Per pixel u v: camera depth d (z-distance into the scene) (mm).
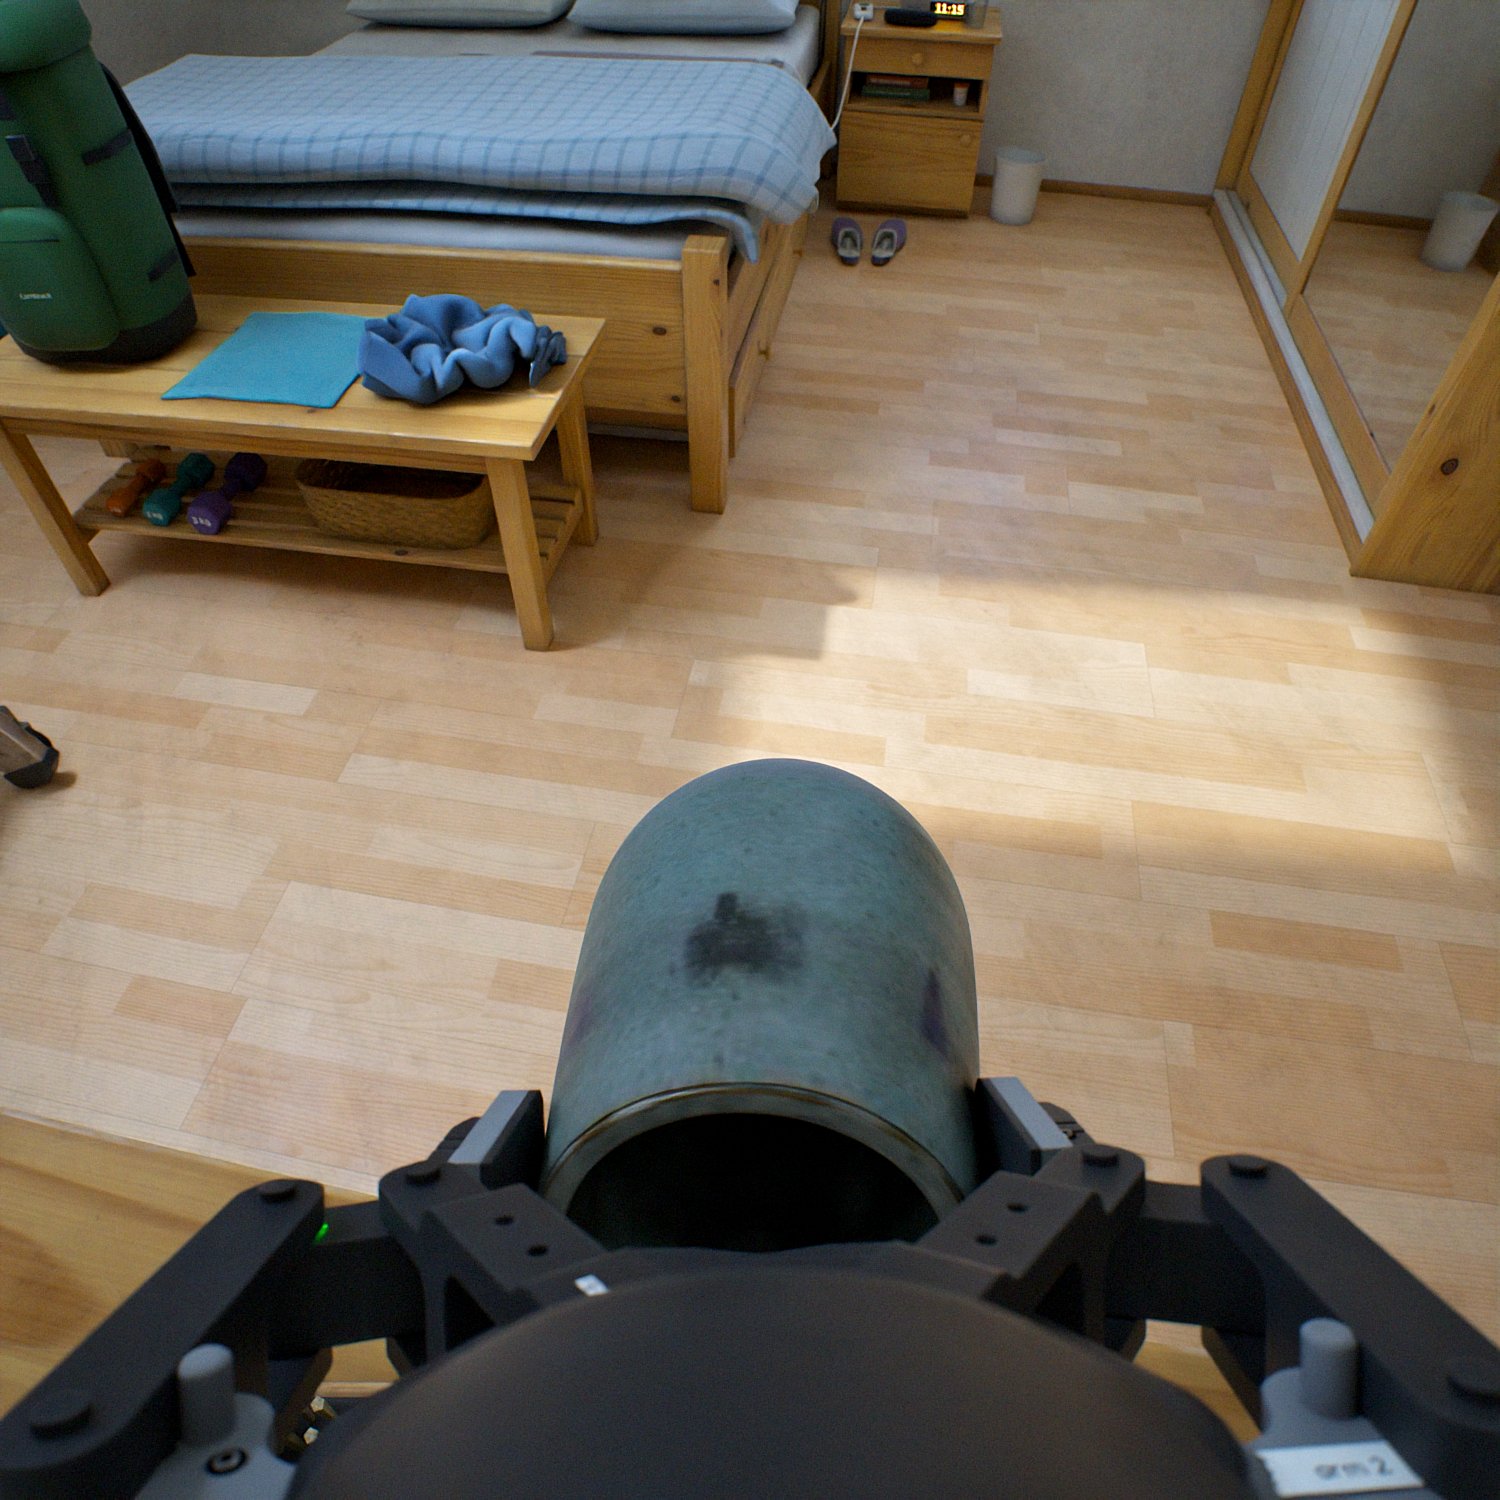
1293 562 2011
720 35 2749
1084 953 1412
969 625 1876
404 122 1739
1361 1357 88
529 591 1718
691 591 1940
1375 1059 1298
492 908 1463
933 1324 55
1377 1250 105
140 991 1367
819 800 223
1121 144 3243
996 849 1534
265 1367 110
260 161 1714
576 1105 160
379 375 1502
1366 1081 1277
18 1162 368
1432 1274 1117
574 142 1654
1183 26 2960
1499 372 1625
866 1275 61
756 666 1801
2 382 1614
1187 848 1533
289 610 1907
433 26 2870
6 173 1393
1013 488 2176
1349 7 2405
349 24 3372
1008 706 1736
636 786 1617
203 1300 103
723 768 250
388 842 1542
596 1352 53
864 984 171
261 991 1370
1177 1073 1290
